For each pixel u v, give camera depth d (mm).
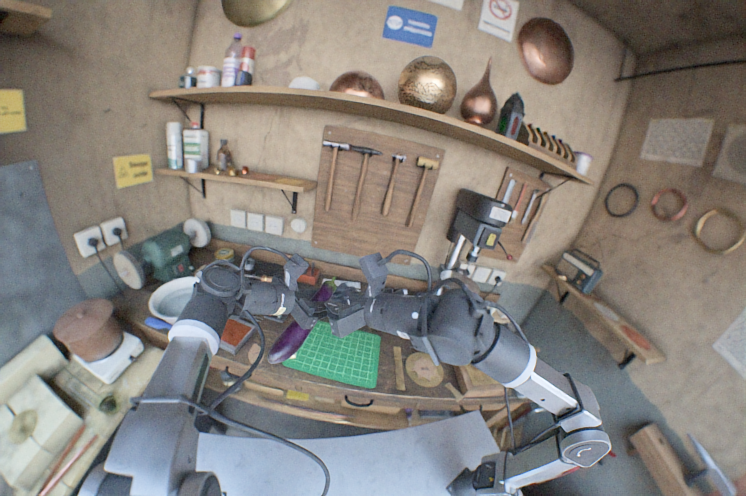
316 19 557
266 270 966
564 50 479
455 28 546
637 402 392
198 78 565
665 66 305
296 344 353
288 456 367
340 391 544
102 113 364
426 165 753
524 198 812
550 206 831
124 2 234
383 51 613
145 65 432
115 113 408
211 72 569
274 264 1027
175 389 126
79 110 287
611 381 528
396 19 548
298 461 362
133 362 436
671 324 361
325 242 969
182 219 891
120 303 536
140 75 434
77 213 375
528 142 570
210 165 834
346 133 750
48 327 286
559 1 406
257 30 569
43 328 269
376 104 536
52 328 299
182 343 167
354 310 294
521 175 769
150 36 388
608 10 318
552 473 186
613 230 669
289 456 368
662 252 437
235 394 897
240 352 556
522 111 548
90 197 411
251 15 517
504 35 530
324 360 605
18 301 200
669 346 348
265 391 953
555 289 975
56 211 304
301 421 1042
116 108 404
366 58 629
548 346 923
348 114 731
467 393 544
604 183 722
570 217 843
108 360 366
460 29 546
